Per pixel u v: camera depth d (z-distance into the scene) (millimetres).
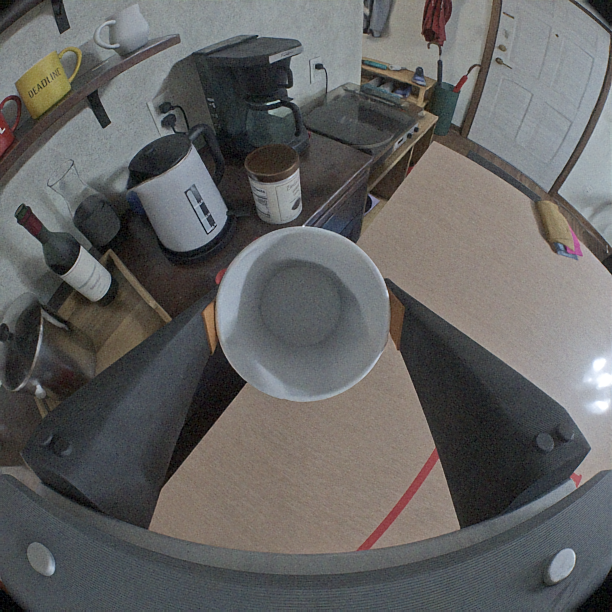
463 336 68
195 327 89
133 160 395
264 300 161
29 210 283
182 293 533
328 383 113
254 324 144
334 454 408
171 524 357
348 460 403
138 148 571
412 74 1738
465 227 572
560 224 539
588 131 965
